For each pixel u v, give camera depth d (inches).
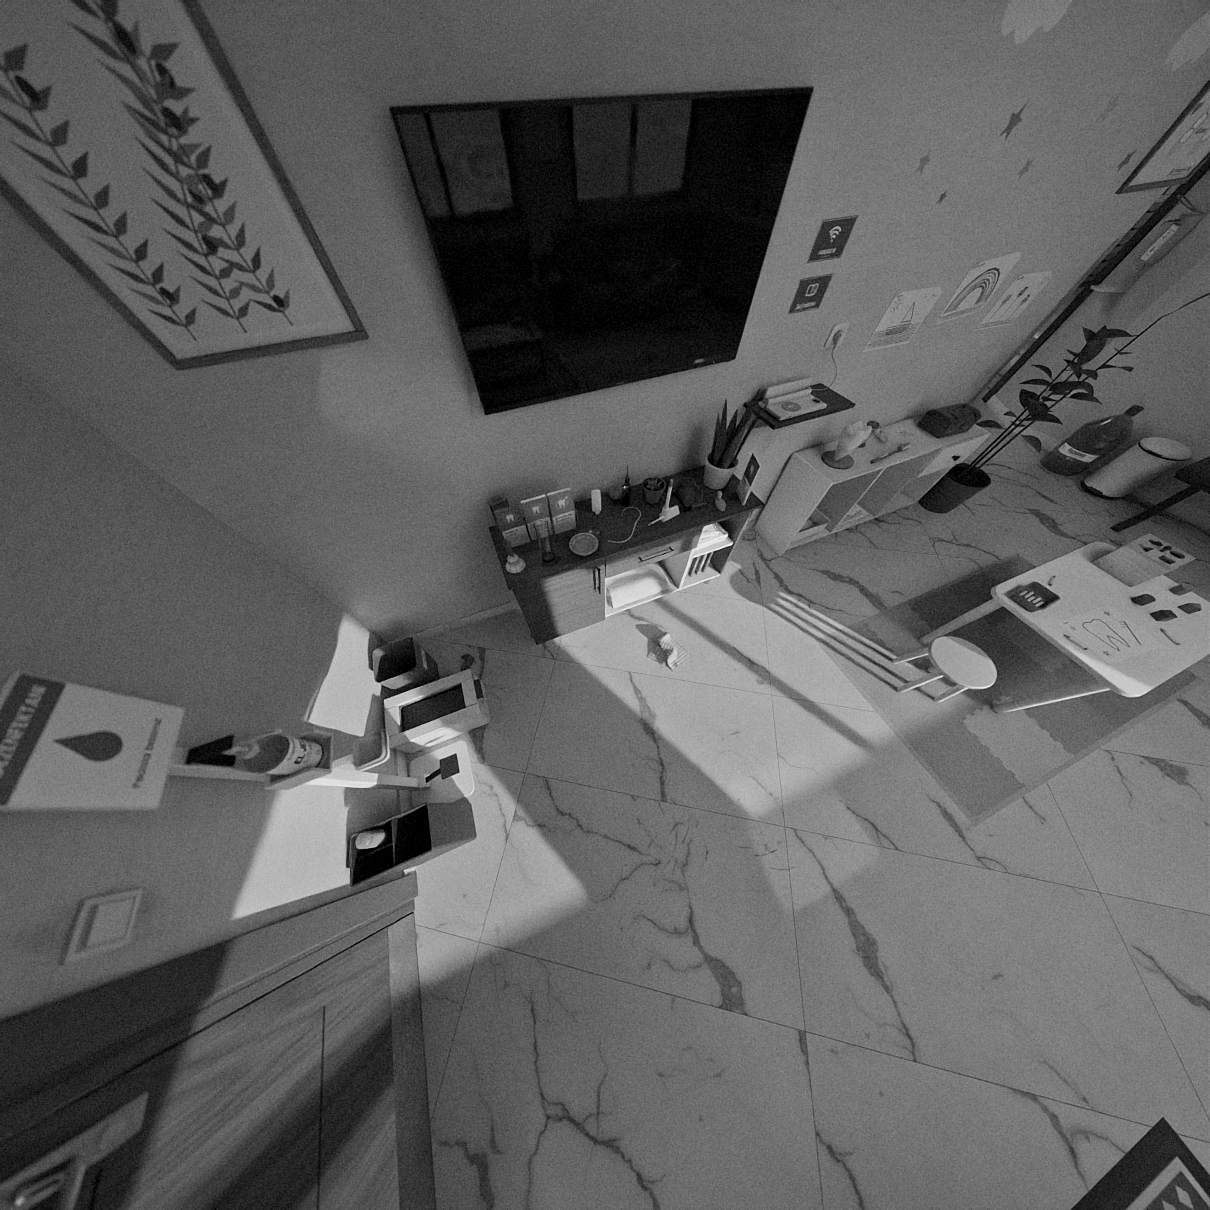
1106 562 60.14
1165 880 52.28
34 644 23.41
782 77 30.91
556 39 25.20
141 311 27.65
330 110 24.08
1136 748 62.49
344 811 45.46
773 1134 40.50
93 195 23.15
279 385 34.61
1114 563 59.37
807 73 31.30
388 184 27.47
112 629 27.94
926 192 43.28
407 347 36.05
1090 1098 41.38
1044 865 53.61
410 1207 35.21
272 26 21.21
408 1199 35.30
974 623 77.23
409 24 22.75
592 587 61.82
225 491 40.24
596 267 34.83
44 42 19.18
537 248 32.04
